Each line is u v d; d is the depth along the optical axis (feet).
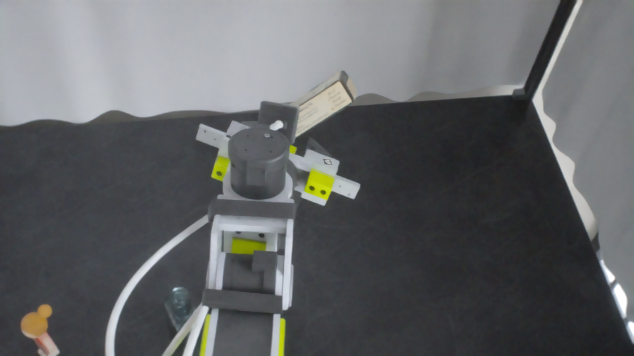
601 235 4.218
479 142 4.602
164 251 2.389
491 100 4.812
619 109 3.905
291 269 2.417
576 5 4.488
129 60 4.143
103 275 3.900
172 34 4.074
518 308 3.962
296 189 2.943
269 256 2.376
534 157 4.564
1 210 4.081
